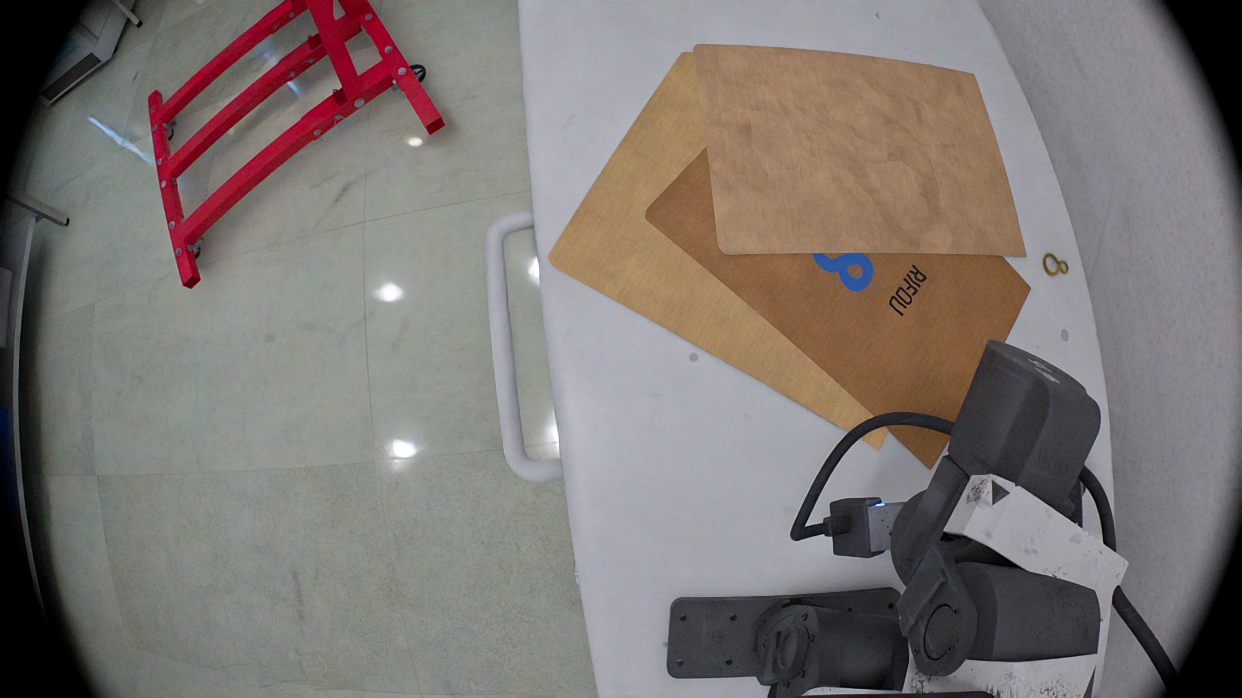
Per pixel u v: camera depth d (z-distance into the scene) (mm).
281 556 1236
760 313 466
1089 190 546
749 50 506
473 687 1196
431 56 1448
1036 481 185
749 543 440
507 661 1209
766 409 456
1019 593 158
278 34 1480
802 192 481
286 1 1356
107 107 1467
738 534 441
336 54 1156
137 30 1533
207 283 1345
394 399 1302
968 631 159
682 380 460
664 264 472
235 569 1225
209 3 1528
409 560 1244
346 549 1244
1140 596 458
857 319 466
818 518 443
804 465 450
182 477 1259
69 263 1361
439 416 1297
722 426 454
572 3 517
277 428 1287
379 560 1242
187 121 1435
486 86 1429
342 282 1345
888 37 517
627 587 434
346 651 1201
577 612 1231
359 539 1249
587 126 493
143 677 1142
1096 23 429
